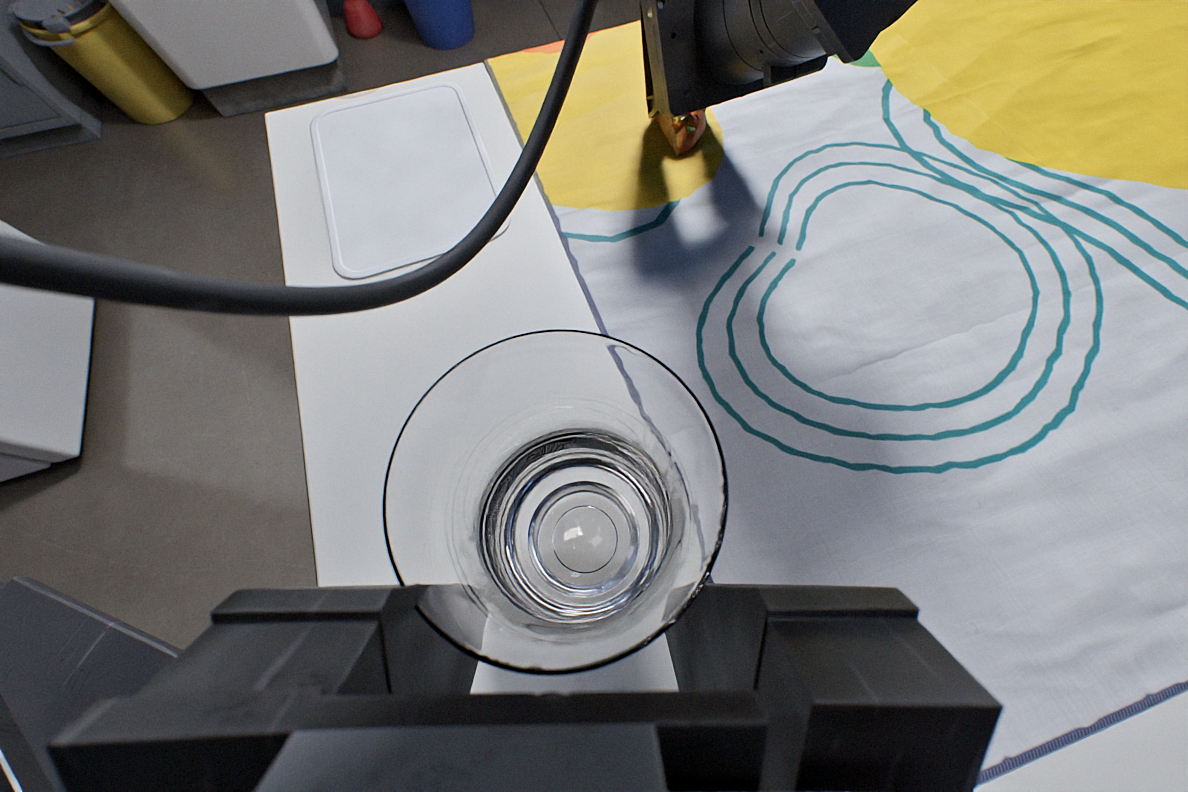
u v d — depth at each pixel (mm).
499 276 294
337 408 260
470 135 346
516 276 294
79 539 964
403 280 89
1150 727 193
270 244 1276
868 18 161
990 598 212
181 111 1492
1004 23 380
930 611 210
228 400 1085
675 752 50
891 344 266
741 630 79
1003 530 223
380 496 239
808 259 292
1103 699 196
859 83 359
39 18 1279
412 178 329
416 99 365
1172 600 210
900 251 293
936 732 57
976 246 293
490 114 358
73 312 1091
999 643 205
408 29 1666
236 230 1299
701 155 332
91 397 1096
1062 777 187
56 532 971
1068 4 386
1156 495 229
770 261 292
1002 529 224
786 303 279
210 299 57
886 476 235
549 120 114
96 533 968
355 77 1564
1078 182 310
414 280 91
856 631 67
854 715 56
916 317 273
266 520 968
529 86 369
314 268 301
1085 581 214
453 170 332
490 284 292
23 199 1357
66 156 1426
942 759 59
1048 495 230
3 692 185
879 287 282
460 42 1606
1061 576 215
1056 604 210
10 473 965
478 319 281
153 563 940
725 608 87
